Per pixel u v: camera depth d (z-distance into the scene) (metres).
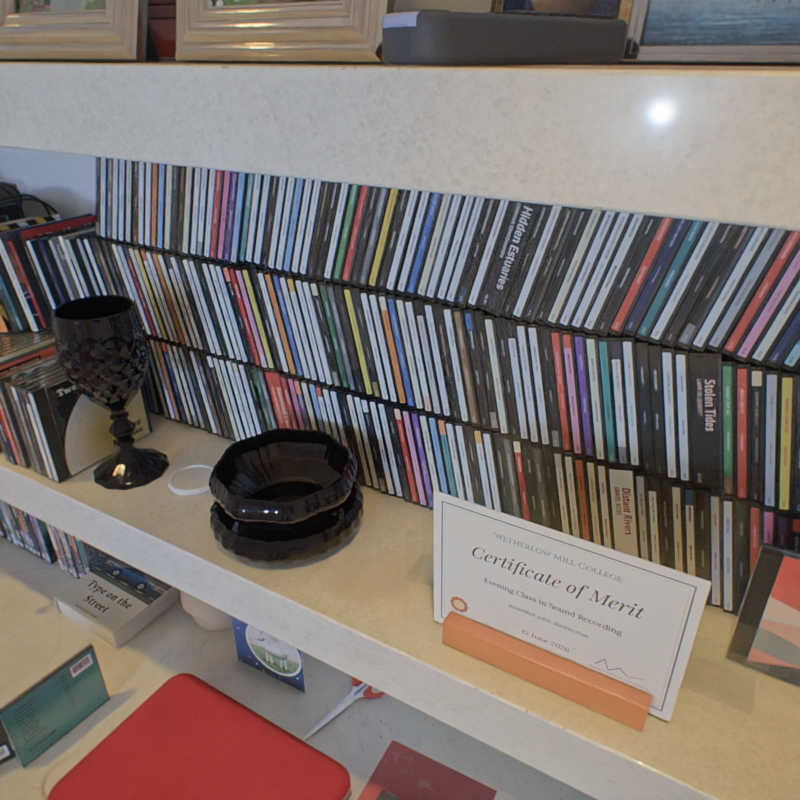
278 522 0.622
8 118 0.531
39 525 1.283
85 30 0.538
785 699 0.522
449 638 0.563
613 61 0.432
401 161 0.373
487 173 0.351
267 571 0.651
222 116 0.423
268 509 0.619
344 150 0.388
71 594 1.198
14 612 1.214
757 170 0.289
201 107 0.428
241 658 1.112
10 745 0.950
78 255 0.856
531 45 0.386
